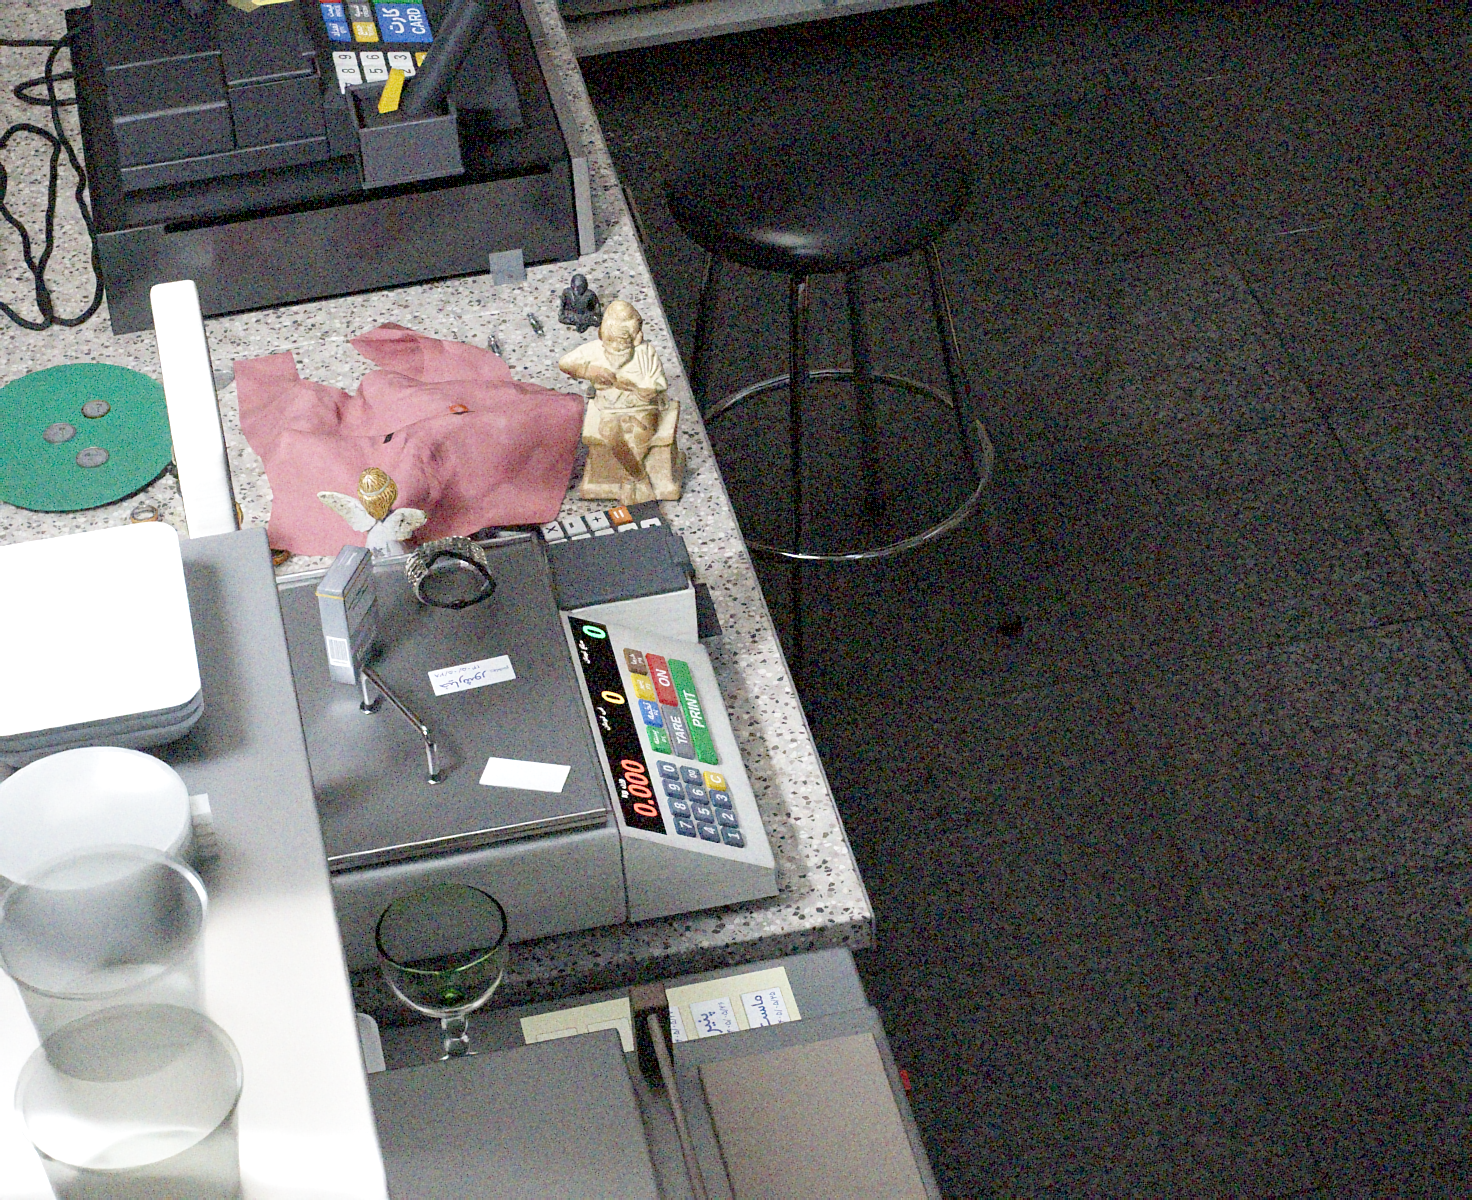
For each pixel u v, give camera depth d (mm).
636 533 2955
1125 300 4940
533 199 3399
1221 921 4025
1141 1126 3802
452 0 3545
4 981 2097
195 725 2260
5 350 3391
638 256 3445
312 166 3400
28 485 3224
